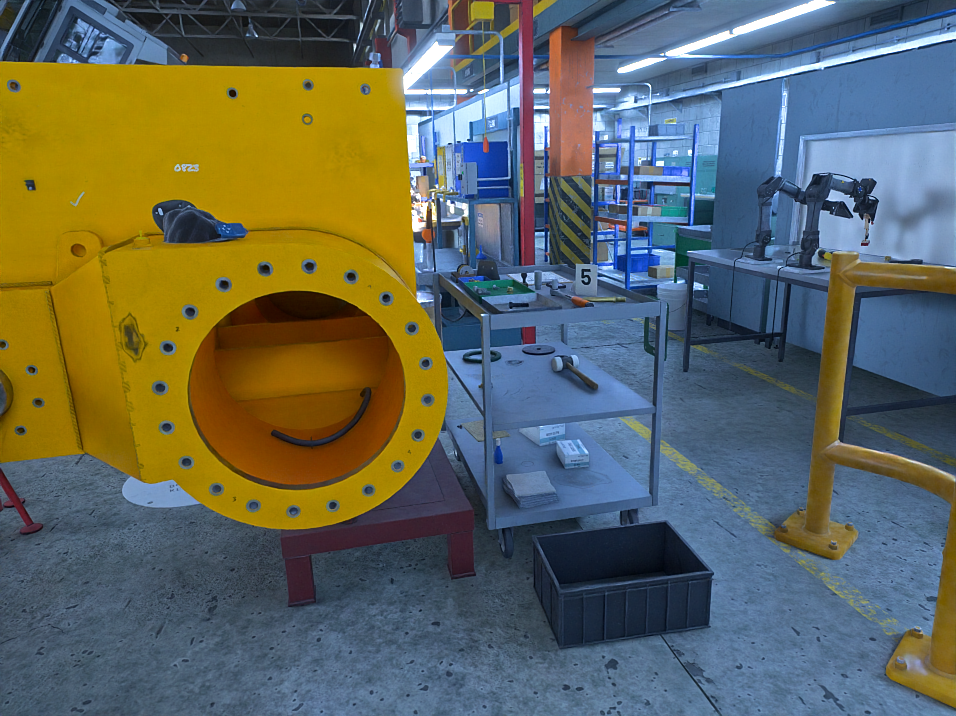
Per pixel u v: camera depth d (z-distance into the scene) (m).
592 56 7.633
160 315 1.418
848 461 2.402
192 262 1.405
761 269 3.731
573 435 3.099
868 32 7.504
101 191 1.662
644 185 7.836
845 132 4.070
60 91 1.592
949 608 1.822
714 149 10.605
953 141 3.464
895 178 3.818
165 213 1.579
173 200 1.586
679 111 11.446
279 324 2.604
